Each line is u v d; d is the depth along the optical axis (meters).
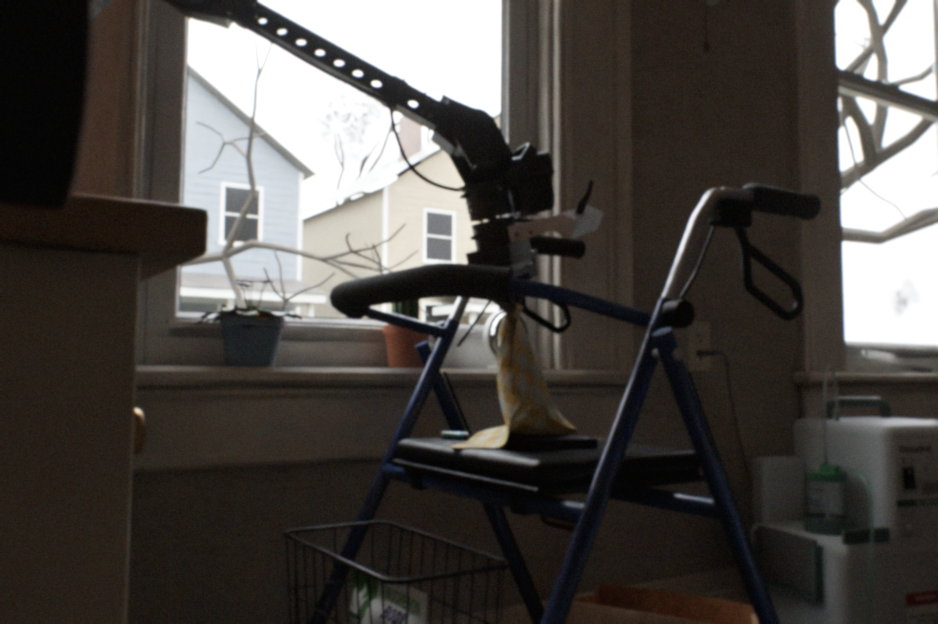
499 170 1.147
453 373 1.471
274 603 1.334
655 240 1.844
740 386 1.966
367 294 1.031
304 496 1.372
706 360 1.900
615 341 1.734
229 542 1.301
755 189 1.037
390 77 1.077
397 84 1.075
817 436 1.739
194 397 1.262
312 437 1.367
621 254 1.747
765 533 1.684
